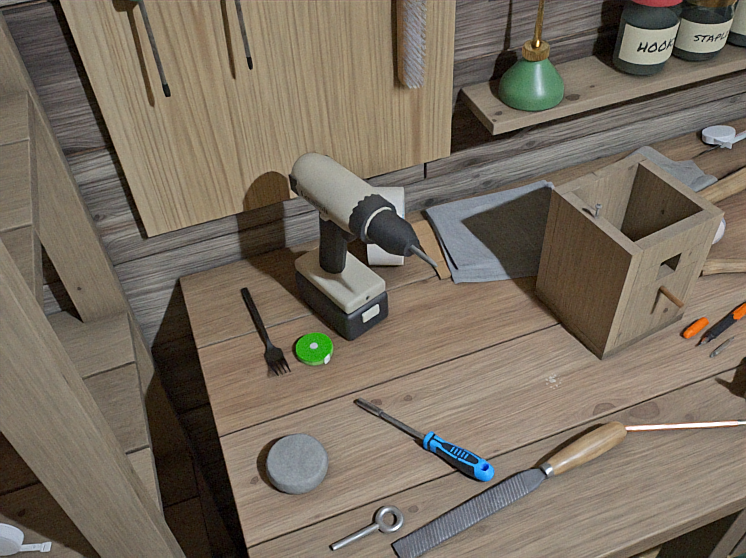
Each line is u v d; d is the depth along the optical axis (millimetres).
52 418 566
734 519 941
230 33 819
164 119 863
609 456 813
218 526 1515
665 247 796
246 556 1672
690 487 781
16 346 504
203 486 1391
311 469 796
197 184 943
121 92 821
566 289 917
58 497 638
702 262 868
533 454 820
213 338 971
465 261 1025
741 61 1022
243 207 995
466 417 860
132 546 737
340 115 948
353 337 946
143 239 995
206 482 1400
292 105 912
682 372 889
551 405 866
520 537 752
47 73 797
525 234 1063
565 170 1188
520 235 1062
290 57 866
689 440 822
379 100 954
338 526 772
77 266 935
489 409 867
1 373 516
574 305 915
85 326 1000
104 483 648
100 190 919
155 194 930
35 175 668
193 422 1315
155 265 1035
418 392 890
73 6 740
